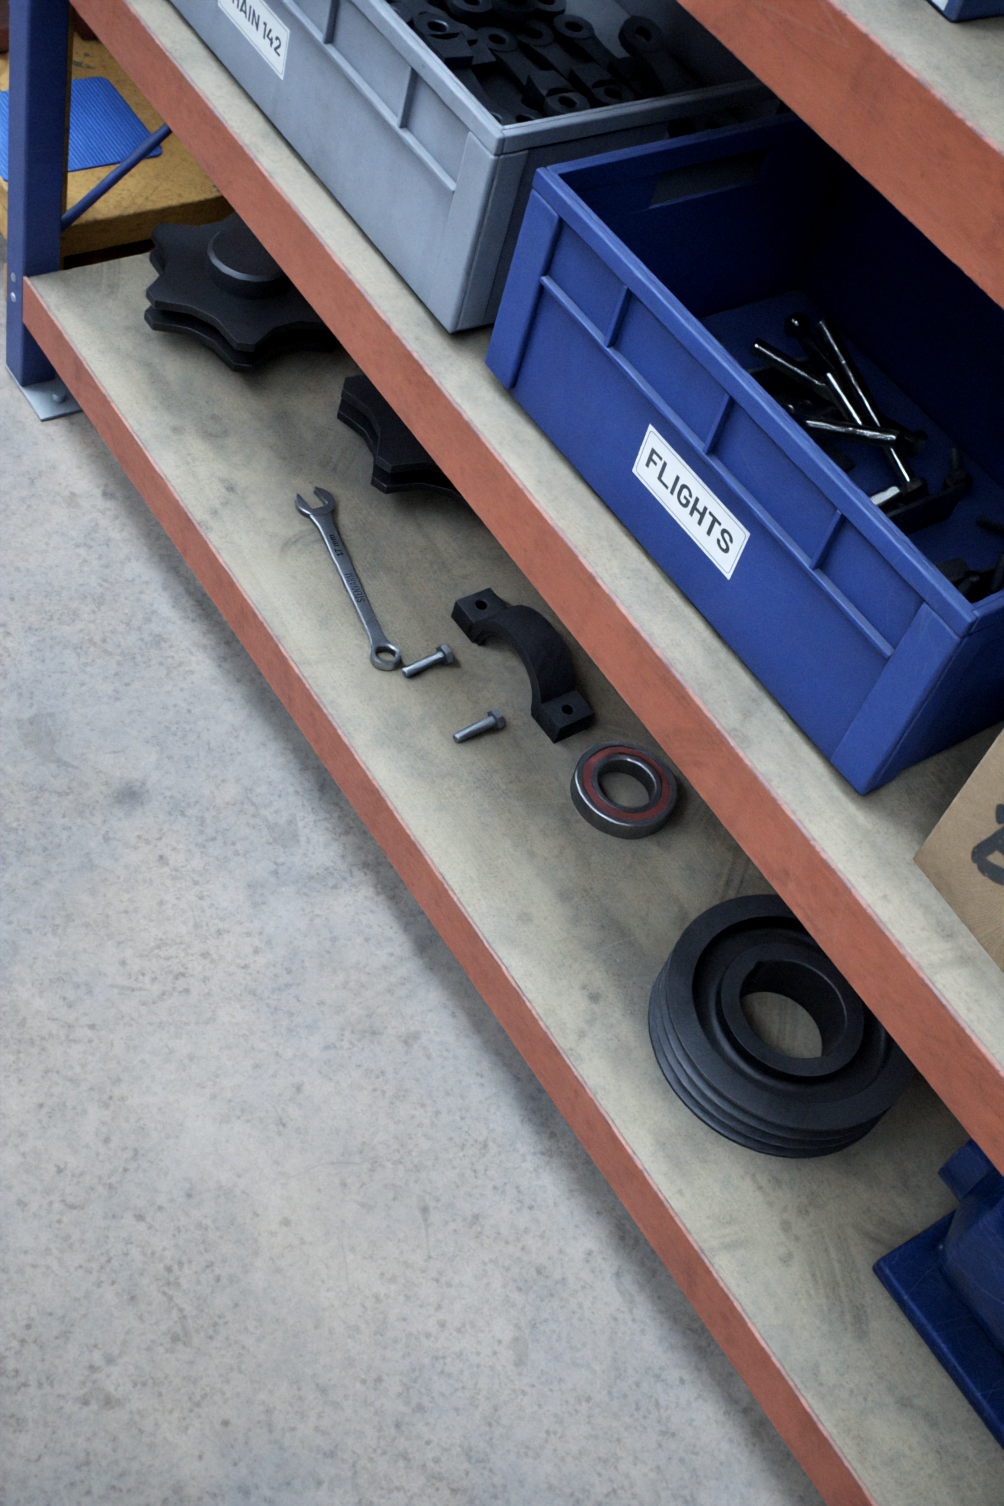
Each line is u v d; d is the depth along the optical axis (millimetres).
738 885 1519
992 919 1010
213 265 1740
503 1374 1371
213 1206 1403
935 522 1222
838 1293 1308
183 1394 1310
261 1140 1445
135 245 2008
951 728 1073
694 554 1111
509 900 1459
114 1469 1268
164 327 1747
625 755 1554
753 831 1082
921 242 1252
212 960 1537
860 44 820
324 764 1570
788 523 1031
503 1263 1426
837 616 1023
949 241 814
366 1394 1339
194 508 1651
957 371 1264
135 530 1822
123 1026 1480
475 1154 1478
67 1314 1327
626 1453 1354
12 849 1561
